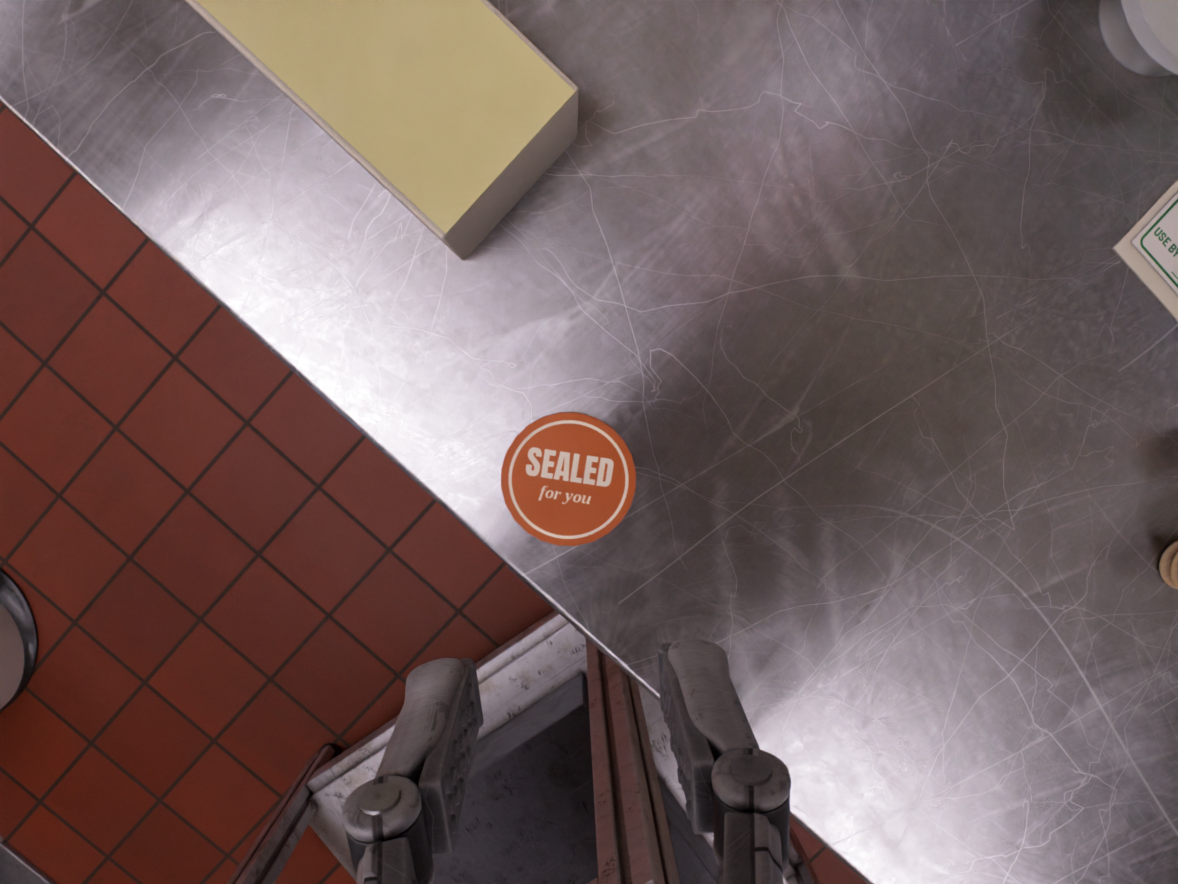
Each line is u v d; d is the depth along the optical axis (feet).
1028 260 0.869
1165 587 0.921
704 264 0.861
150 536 3.855
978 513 0.903
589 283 0.861
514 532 0.893
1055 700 0.935
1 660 3.696
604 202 0.850
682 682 0.439
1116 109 0.850
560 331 0.866
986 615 0.919
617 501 0.887
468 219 0.731
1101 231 0.867
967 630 0.921
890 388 0.883
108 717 3.965
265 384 3.777
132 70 0.821
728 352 0.874
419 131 0.692
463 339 0.865
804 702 0.927
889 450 0.892
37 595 3.878
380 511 3.867
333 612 3.924
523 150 0.703
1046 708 0.936
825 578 0.908
